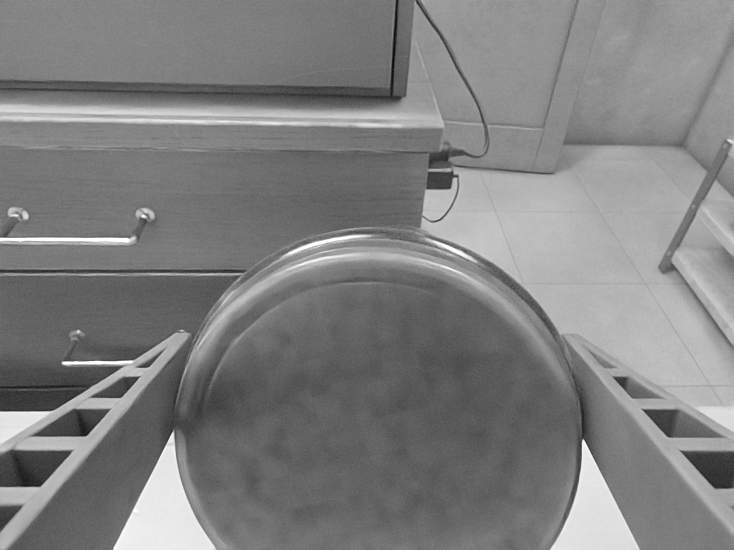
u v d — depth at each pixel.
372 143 0.378
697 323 1.579
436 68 1.964
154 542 0.338
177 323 0.498
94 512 0.082
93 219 0.417
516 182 2.144
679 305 1.635
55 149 0.377
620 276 1.727
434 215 1.945
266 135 0.371
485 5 1.810
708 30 2.102
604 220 1.965
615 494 0.096
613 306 1.619
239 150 0.384
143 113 0.368
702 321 1.586
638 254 1.819
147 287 0.467
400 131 0.373
